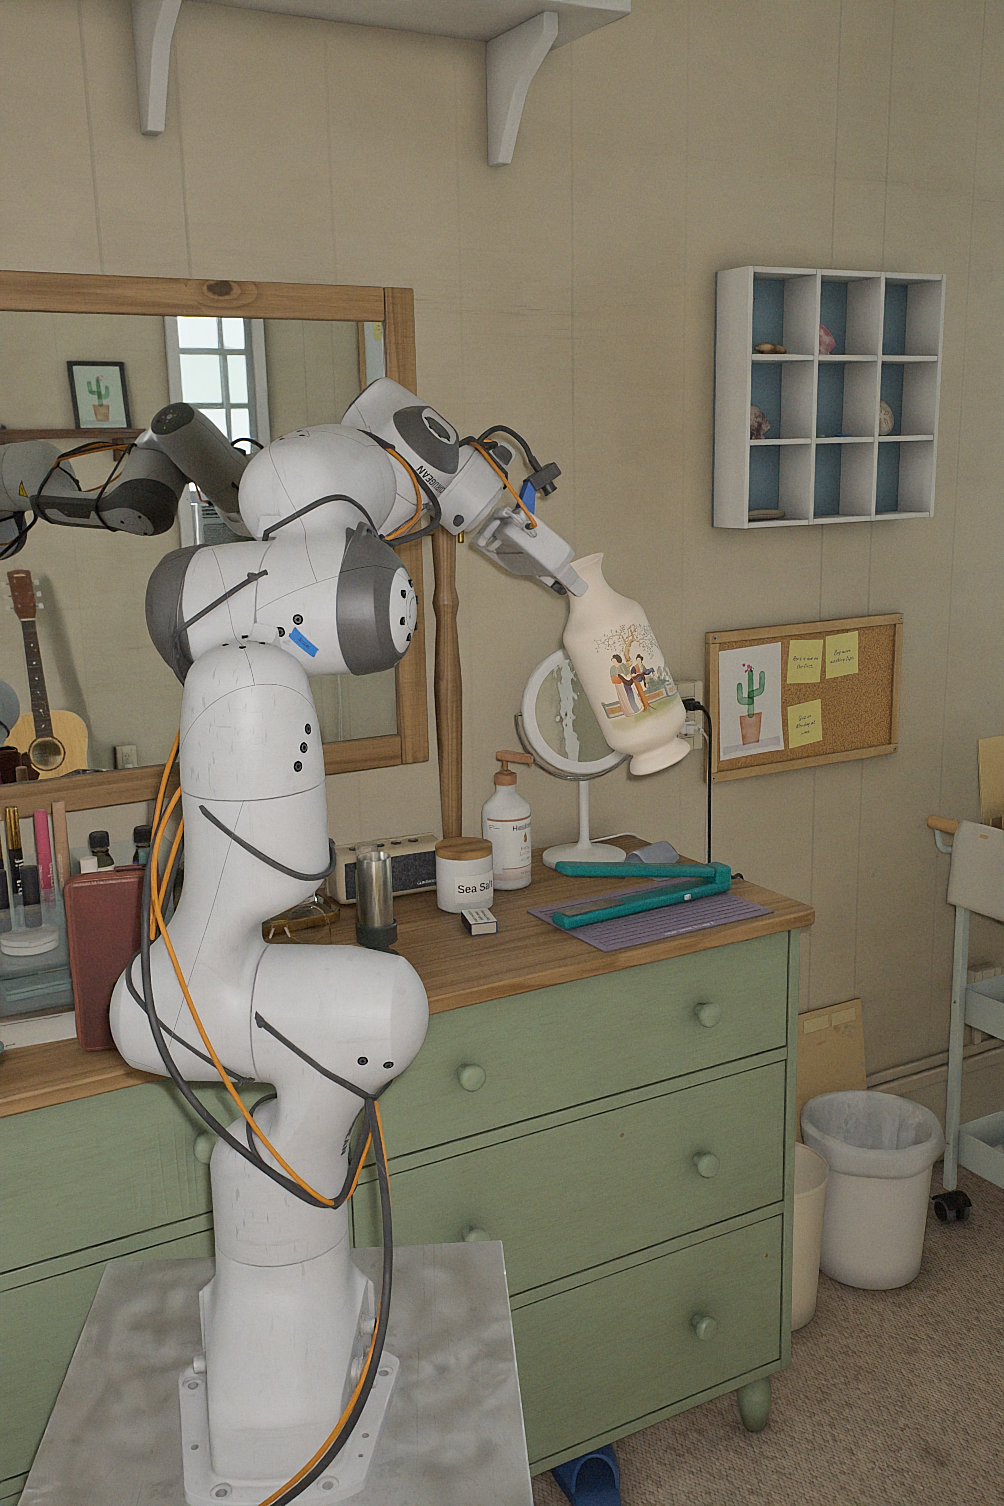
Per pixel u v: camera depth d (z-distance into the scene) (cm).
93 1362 123.4
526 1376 183.6
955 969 254.8
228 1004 108.0
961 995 255.2
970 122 244.0
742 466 223.6
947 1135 262.0
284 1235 111.7
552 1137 178.7
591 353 215.4
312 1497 105.9
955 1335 232.3
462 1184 173.1
